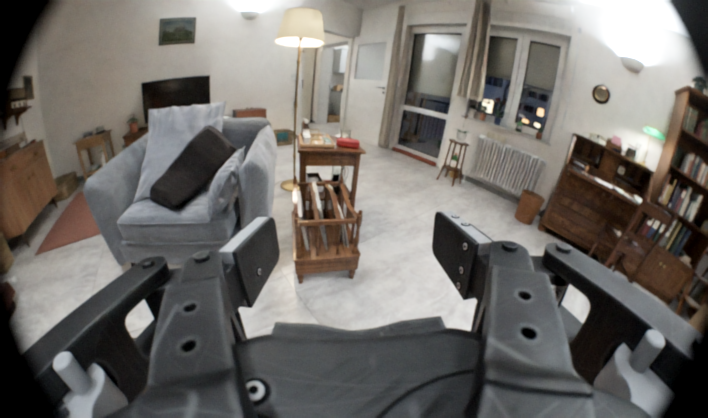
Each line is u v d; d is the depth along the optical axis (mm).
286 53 3077
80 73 1161
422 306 1078
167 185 834
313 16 1371
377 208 1961
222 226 881
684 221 751
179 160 932
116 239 728
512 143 2350
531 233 1861
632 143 1203
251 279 70
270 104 3333
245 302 66
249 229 79
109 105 1655
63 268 661
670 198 822
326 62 4903
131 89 1801
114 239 717
